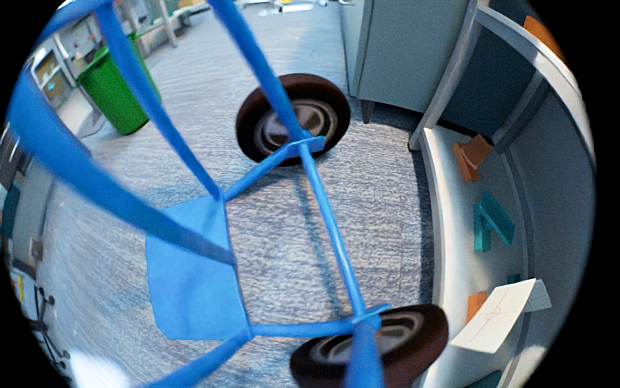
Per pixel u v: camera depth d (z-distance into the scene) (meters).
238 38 0.169
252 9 1.639
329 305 0.358
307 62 0.773
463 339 0.158
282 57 0.808
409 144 0.520
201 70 0.817
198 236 0.254
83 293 0.316
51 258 0.343
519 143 0.292
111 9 0.058
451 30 0.218
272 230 0.438
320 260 0.404
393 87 0.426
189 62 0.903
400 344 0.151
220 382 0.263
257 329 0.319
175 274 0.385
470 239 0.291
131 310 0.329
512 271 0.231
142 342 0.287
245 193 0.482
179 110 0.663
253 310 0.357
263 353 0.309
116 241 0.421
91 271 0.363
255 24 1.187
